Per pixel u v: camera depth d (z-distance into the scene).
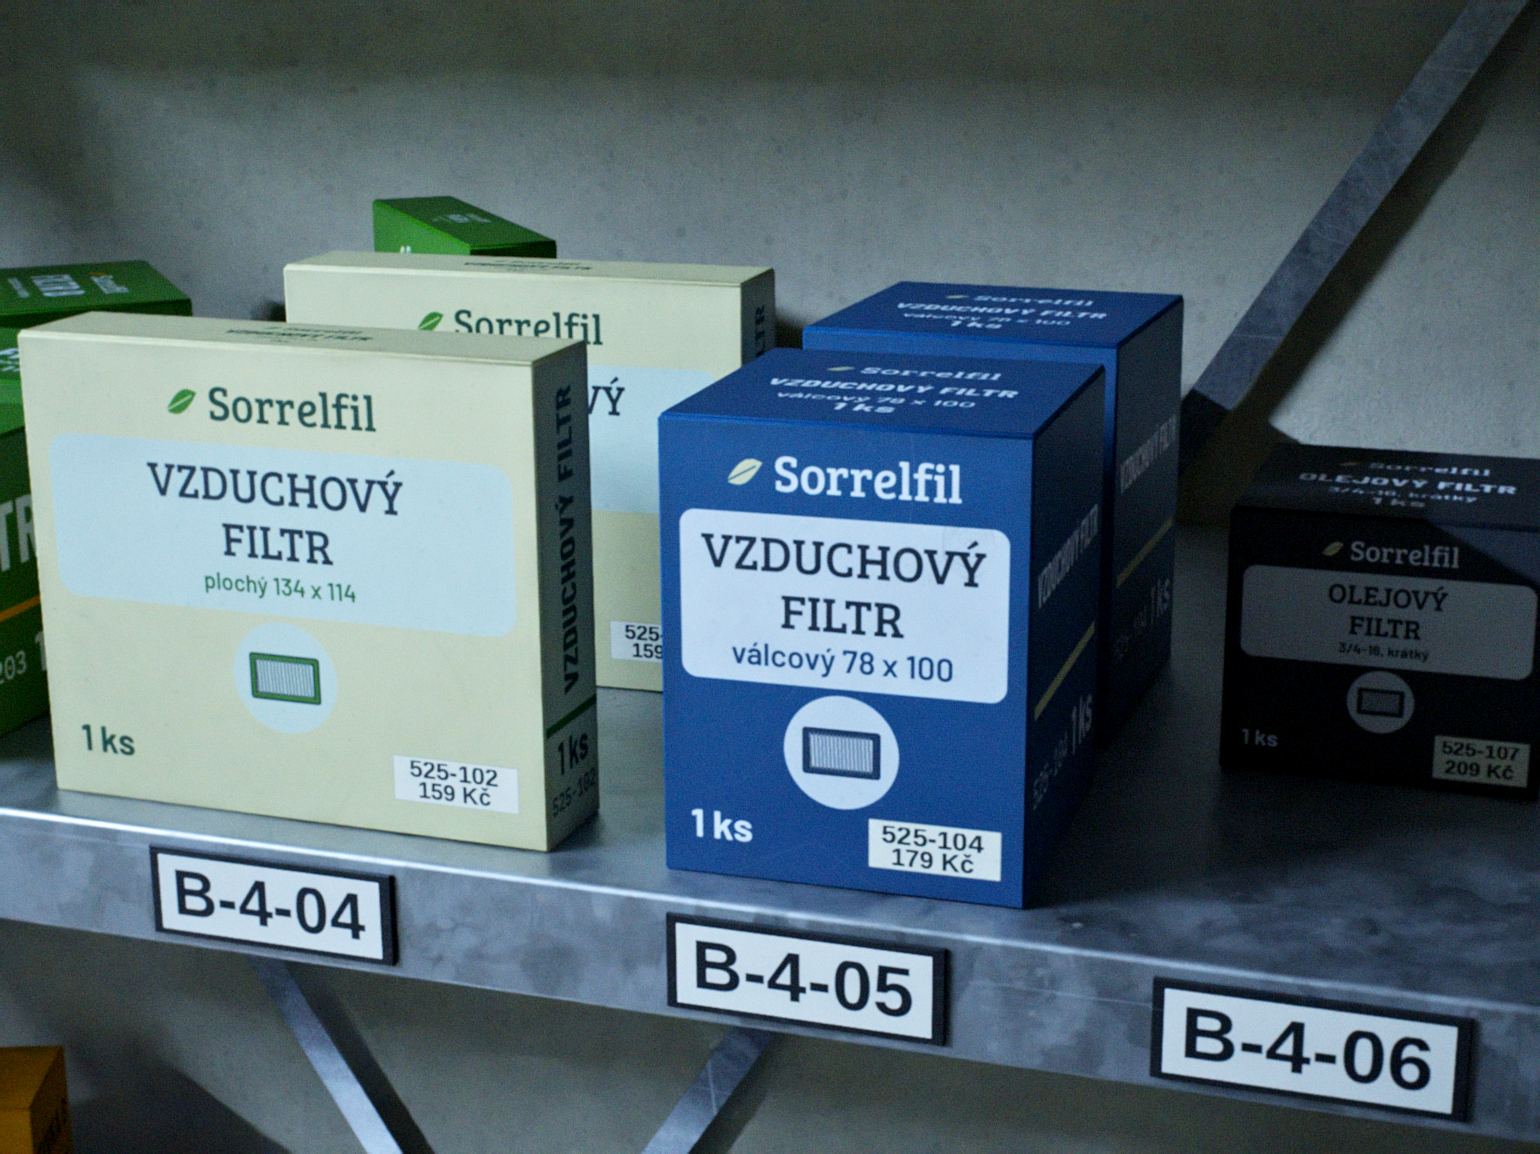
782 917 0.570
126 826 0.626
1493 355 0.882
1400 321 0.889
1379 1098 0.531
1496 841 0.608
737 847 0.586
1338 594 0.638
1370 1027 0.528
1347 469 0.681
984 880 0.569
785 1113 1.059
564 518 0.596
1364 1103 0.533
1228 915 0.565
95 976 1.163
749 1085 1.061
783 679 0.571
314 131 1.012
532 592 0.587
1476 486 0.660
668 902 0.579
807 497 0.558
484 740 0.602
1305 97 0.880
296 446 0.598
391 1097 1.125
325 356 0.589
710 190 0.963
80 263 1.065
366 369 0.586
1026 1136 1.023
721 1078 1.049
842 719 0.569
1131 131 0.904
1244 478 0.923
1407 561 0.630
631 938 0.585
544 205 0.987
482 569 0.590
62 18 1.037
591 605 0.616
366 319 0.722
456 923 0.600
